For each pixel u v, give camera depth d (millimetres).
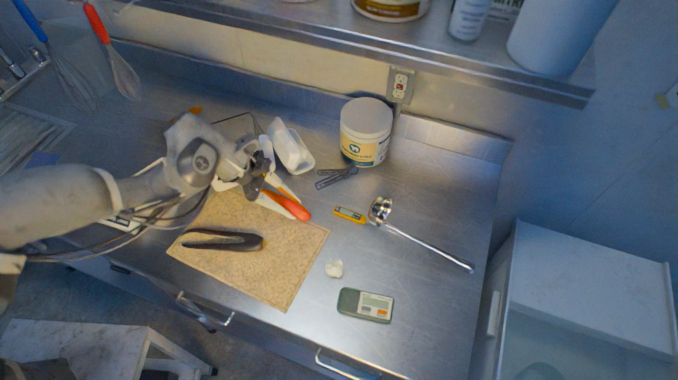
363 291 886
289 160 1041
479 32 641
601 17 528
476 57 635
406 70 952
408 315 880
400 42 657
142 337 1017
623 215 1145
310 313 881
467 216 1036
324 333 855
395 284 923
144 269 940
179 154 747
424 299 902
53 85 1340
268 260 953
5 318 1739
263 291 906
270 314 879
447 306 893
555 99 627
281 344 1464
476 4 592
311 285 920
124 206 736
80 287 1832
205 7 745
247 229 1003
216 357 1656
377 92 1121
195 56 1282
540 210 1265
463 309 889
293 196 1013
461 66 647
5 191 501
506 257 1185
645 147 941
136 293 1575
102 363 977
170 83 1347
